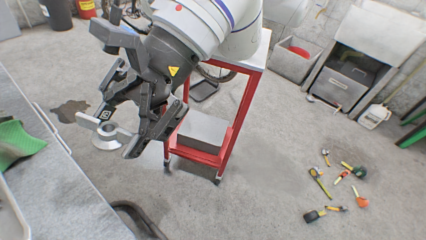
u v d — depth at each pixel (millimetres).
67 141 1397
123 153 263
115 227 337
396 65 1511
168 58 248
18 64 1852
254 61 703
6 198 338
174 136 1283
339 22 2031
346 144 1733
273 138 1670
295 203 1322
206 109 1789
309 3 593
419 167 1667
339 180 1483
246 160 1495
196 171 1383
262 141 1632
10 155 360
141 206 1184
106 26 186
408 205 1411
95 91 1754
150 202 1207
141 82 276
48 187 363
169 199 1234
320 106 2033
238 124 900
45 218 329
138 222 1125
